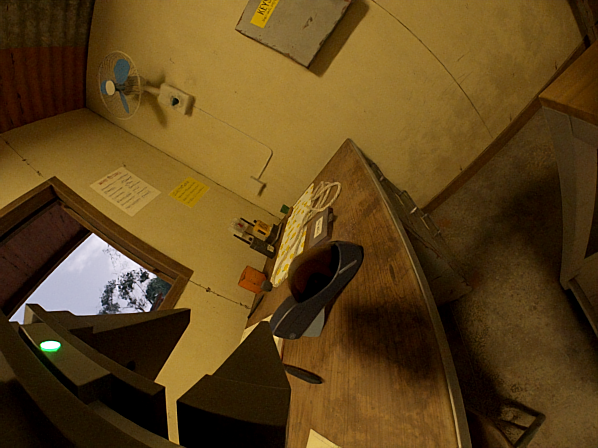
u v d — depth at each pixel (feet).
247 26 1.573
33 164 1.378
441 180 2.616
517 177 1.580
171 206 2.571
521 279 1.176
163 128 2.867
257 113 2.545
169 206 2.549
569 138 0.227
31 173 1.315
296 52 1.735
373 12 1.399
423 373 0.341
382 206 0.958
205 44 1.915
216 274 2.301
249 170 3.209
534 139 1.373
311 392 0.628
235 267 2.532
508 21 0.843
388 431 0.294
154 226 2.205
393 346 0.480
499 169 1.899
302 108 2.405
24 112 1.352
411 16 1.305
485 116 1.762
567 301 0.637
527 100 1.333
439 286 1.715
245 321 2.073
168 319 0.288
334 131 2.540
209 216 2.873
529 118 1.443
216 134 2.848
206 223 2.752
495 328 1.208
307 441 0.448
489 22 0.973
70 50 1.504
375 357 0.510
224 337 1.807
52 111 1.885
